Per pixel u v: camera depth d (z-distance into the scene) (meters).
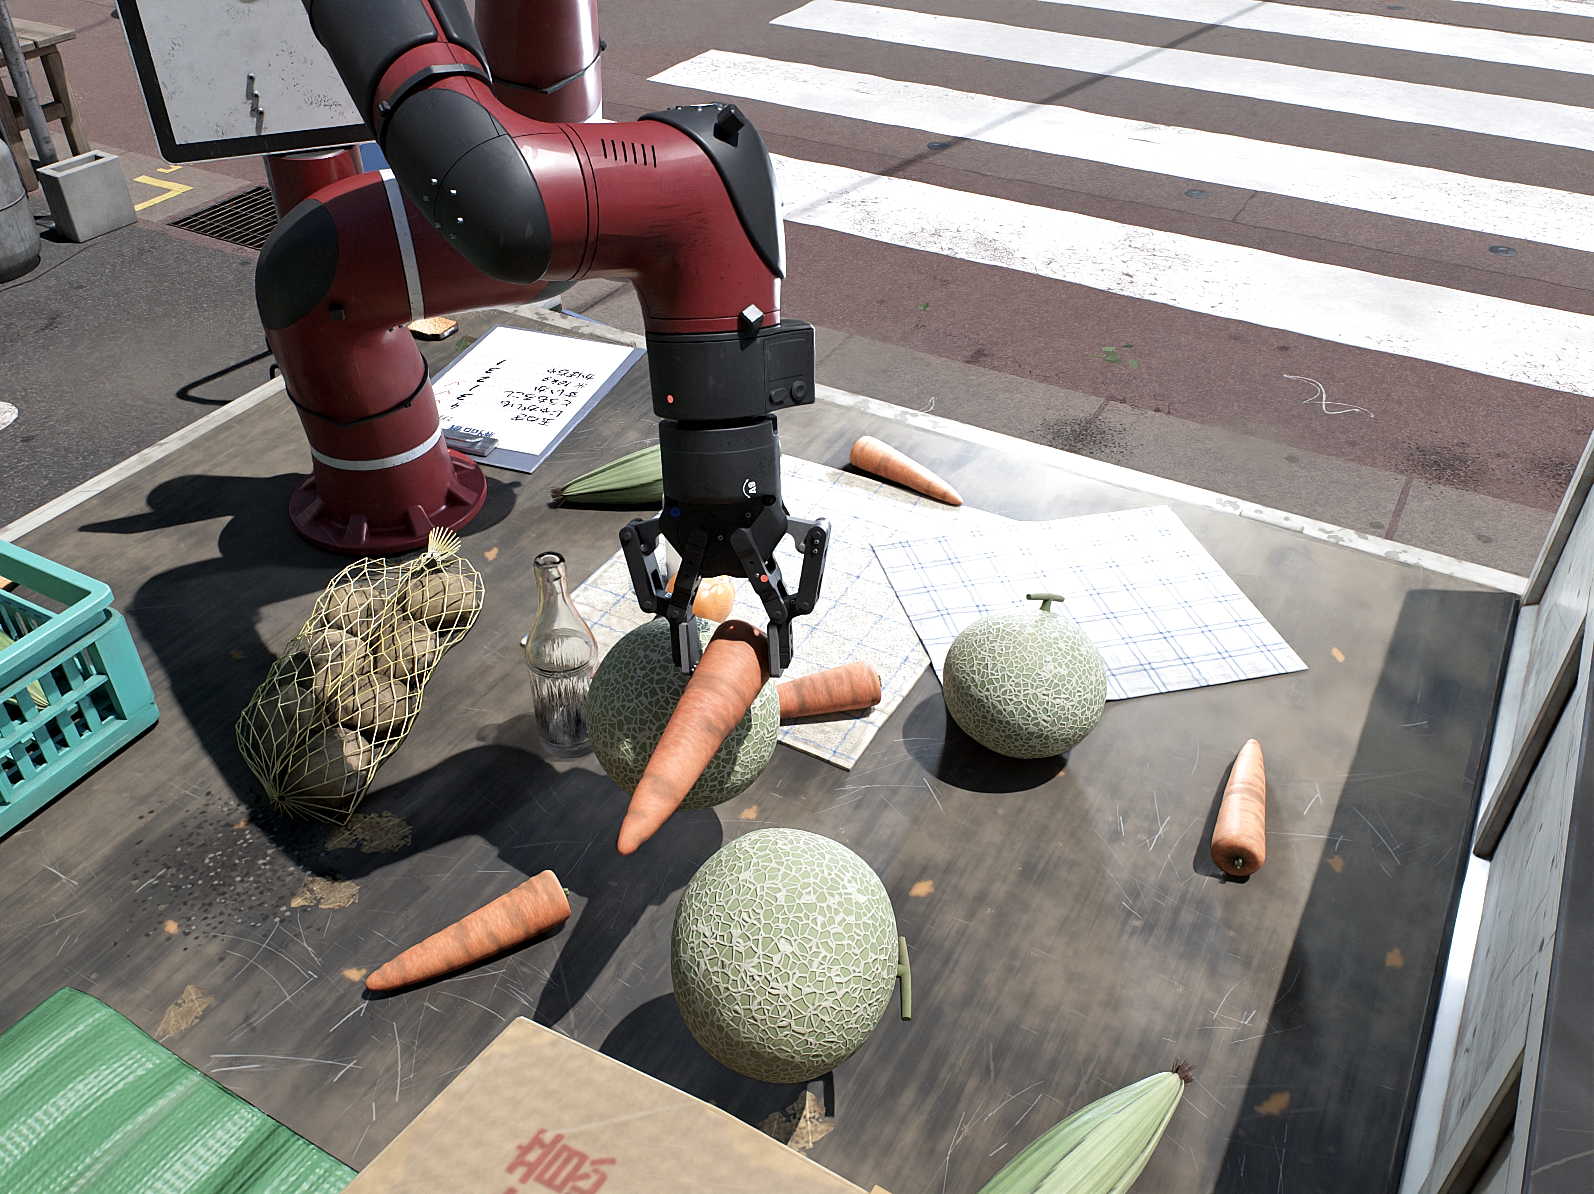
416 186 0.717
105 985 0.958
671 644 0.872
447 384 1.659
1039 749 1.080
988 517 1.427
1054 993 0.953
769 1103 0.885
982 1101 0.886
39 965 0.972
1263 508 1.502
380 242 1.147
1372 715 1.185
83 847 1.062
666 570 1.351
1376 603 1.315
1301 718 1.183
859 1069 0.905
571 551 1.384
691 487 0.807
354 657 1.183
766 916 0.742
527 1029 0.373
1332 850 1.060
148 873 1.041
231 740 1.160
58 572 1.105
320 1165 0.562
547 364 1.701
